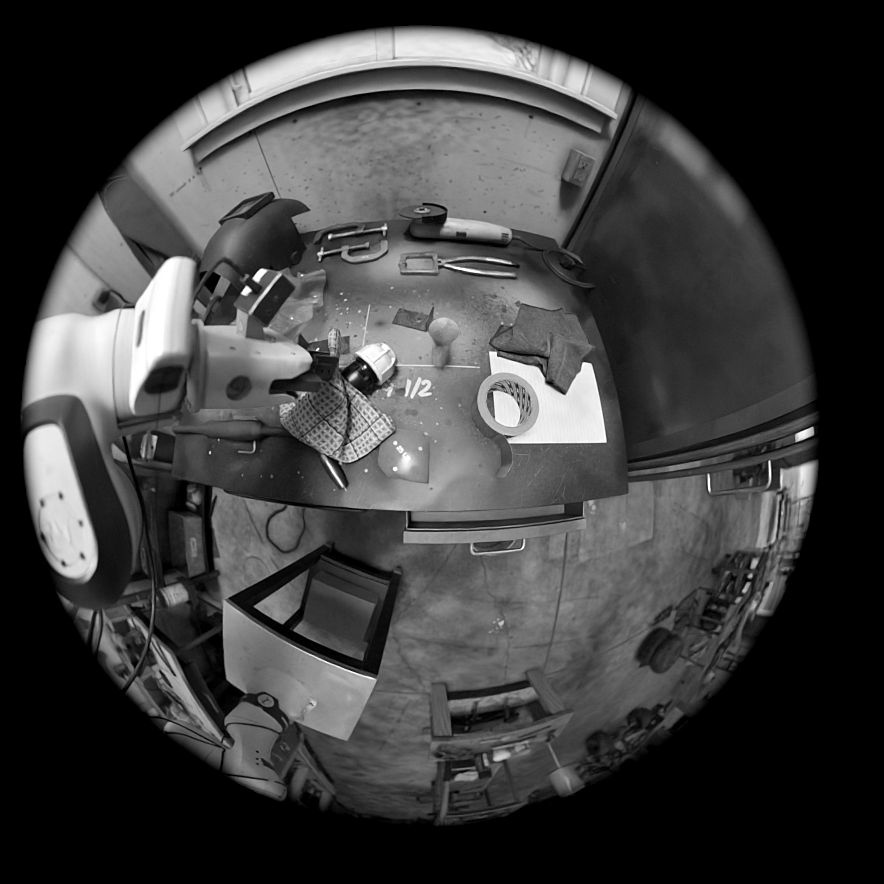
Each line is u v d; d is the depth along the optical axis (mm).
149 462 760
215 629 599
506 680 845
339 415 314
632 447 385
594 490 341
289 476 349
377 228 482
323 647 355
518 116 168
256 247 341
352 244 487
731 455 1147
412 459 343
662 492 1119
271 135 175
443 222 432
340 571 865
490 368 394
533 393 333
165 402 85
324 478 349
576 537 1085
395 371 391
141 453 617
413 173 382
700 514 1035
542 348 386
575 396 382
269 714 146
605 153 174
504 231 437
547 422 370
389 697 819
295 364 172
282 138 198
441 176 389
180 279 59
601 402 381
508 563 1066
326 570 863
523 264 469
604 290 423
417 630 973
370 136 258
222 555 1037
